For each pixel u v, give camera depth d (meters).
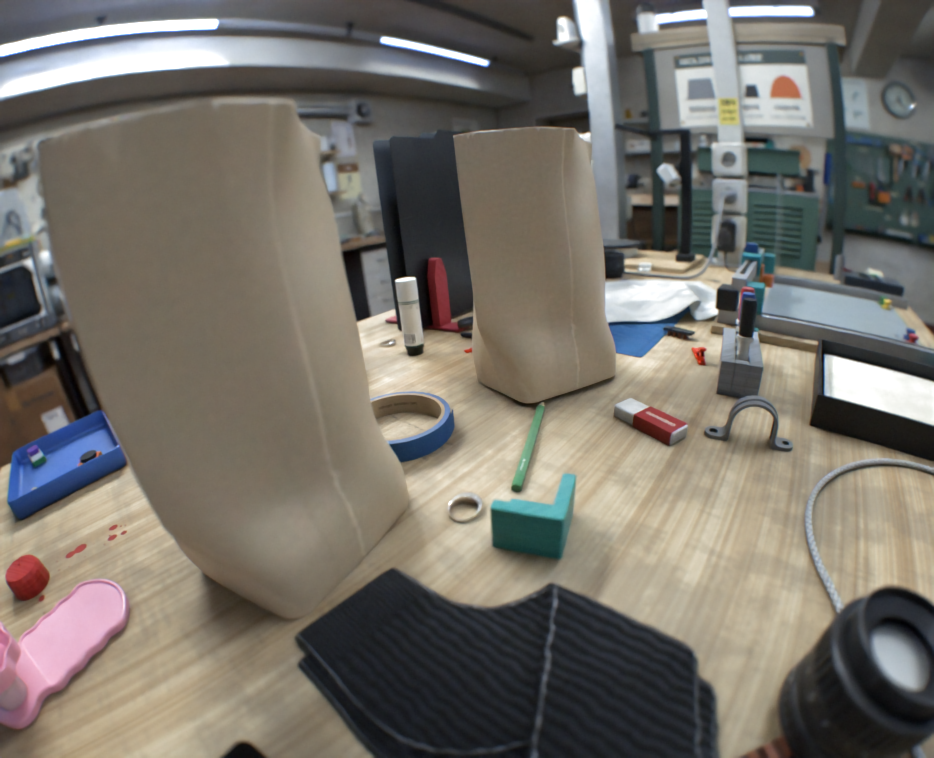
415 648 0.167
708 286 0.739
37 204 1.678
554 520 0.204
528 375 0.365
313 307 0.179
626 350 0.474
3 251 1.302
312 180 0.179
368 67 2.561
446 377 0.458
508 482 0.283
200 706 0.143
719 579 0.180
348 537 0.215
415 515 0.262
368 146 3.277
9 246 1.317
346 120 3.062
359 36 2.288
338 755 0.127
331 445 0.200
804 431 0.278
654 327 0.539
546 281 0.350
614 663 0.141
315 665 0.164
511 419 0.361
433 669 0.157
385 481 0.236
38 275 1.477
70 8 1.003
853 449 0.243
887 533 0.166
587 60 1.042
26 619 0.170
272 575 0.180
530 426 0.346
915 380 0.282
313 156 0.185
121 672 0.152
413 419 0.380
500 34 2.671
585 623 0.161
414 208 0.555
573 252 0.342
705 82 0.919
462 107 3.909
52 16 0.980
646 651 0.141
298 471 0.190
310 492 0.197
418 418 0.380
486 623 0.177
